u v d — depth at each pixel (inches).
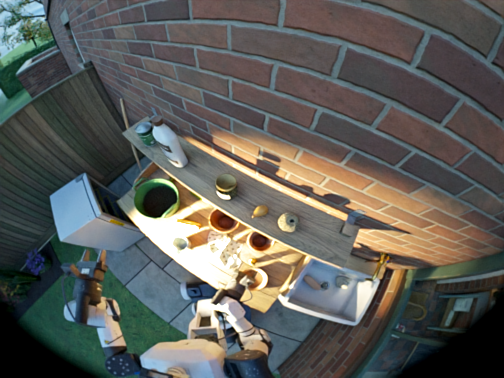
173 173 25.30
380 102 9.71
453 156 7.63
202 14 12.44
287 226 17.89
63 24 44.03
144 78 26.90
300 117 14.79
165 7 13.65
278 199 22.74
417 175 10.72
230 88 17.18
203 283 39.76
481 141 5.46
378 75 8.70
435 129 7.92
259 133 19.56
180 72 19.94
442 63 5.54
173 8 13.32
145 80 27.18
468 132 6.09
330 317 19.66
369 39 7.62
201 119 24.84
